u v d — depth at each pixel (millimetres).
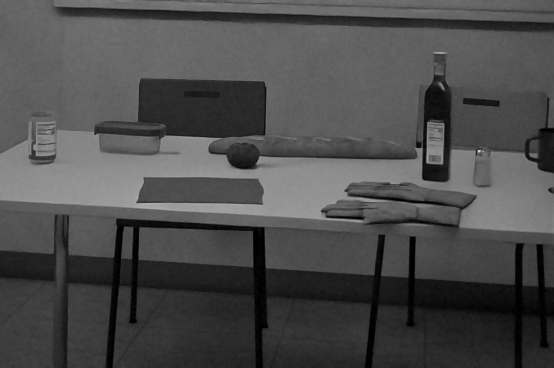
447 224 2225
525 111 3575
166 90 3679
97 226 4155
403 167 2756
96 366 3387
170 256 4118
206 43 4053
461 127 3647
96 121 4133
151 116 3675
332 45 3984
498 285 3940
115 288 3281
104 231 4152
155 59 4085
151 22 4080
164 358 3461
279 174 2648
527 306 3929
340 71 3985
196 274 4105
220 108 3666
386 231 2232
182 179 2567
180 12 4061
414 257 3727
